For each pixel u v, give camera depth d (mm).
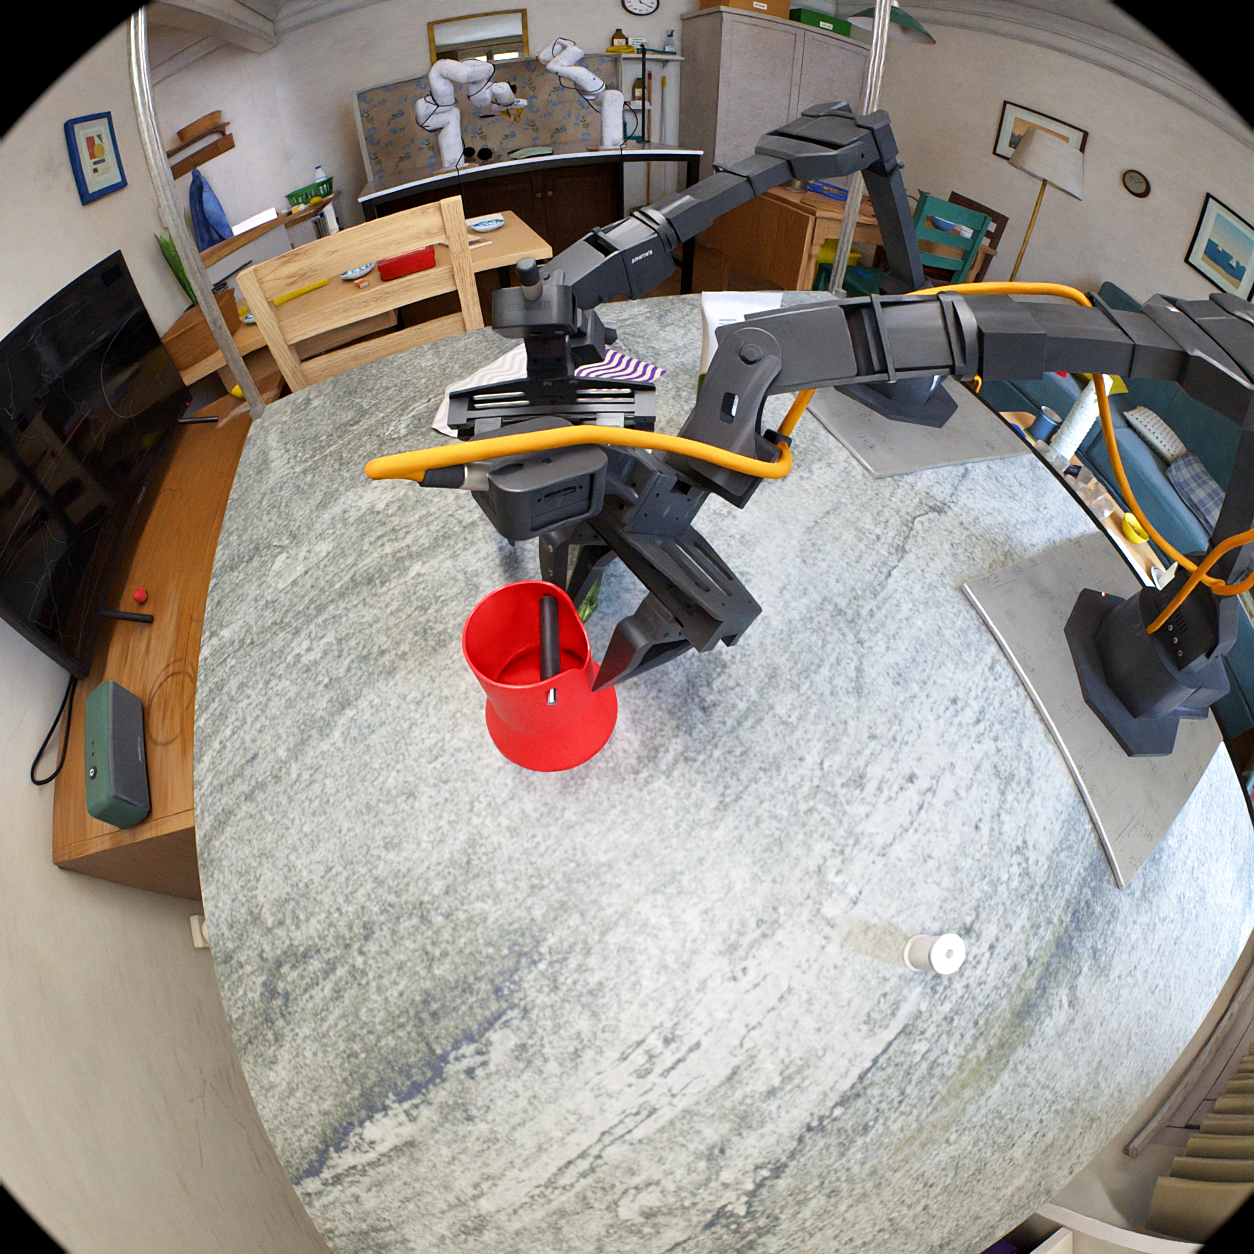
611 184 2295
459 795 351
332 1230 160
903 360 180
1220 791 314
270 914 297
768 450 221
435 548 462
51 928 284
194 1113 342
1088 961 262
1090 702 364
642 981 291
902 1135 218
